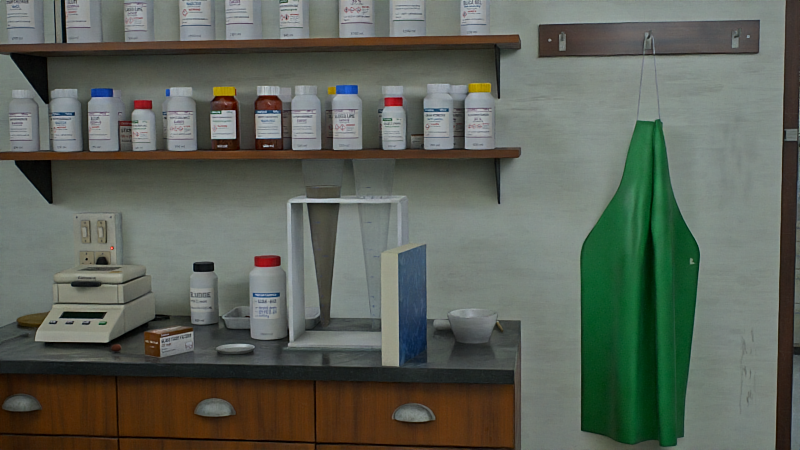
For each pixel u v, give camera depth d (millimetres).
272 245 3291
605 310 3146
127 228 3344
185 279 3336
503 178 3184
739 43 3047
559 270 3187
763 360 3137
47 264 3388
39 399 2772
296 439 2695
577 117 3140
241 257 3307
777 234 3099
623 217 3081
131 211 3338
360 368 2621
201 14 3061
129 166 3325
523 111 3158
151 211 3330
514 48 3122
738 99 3079
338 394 2670
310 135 3010
